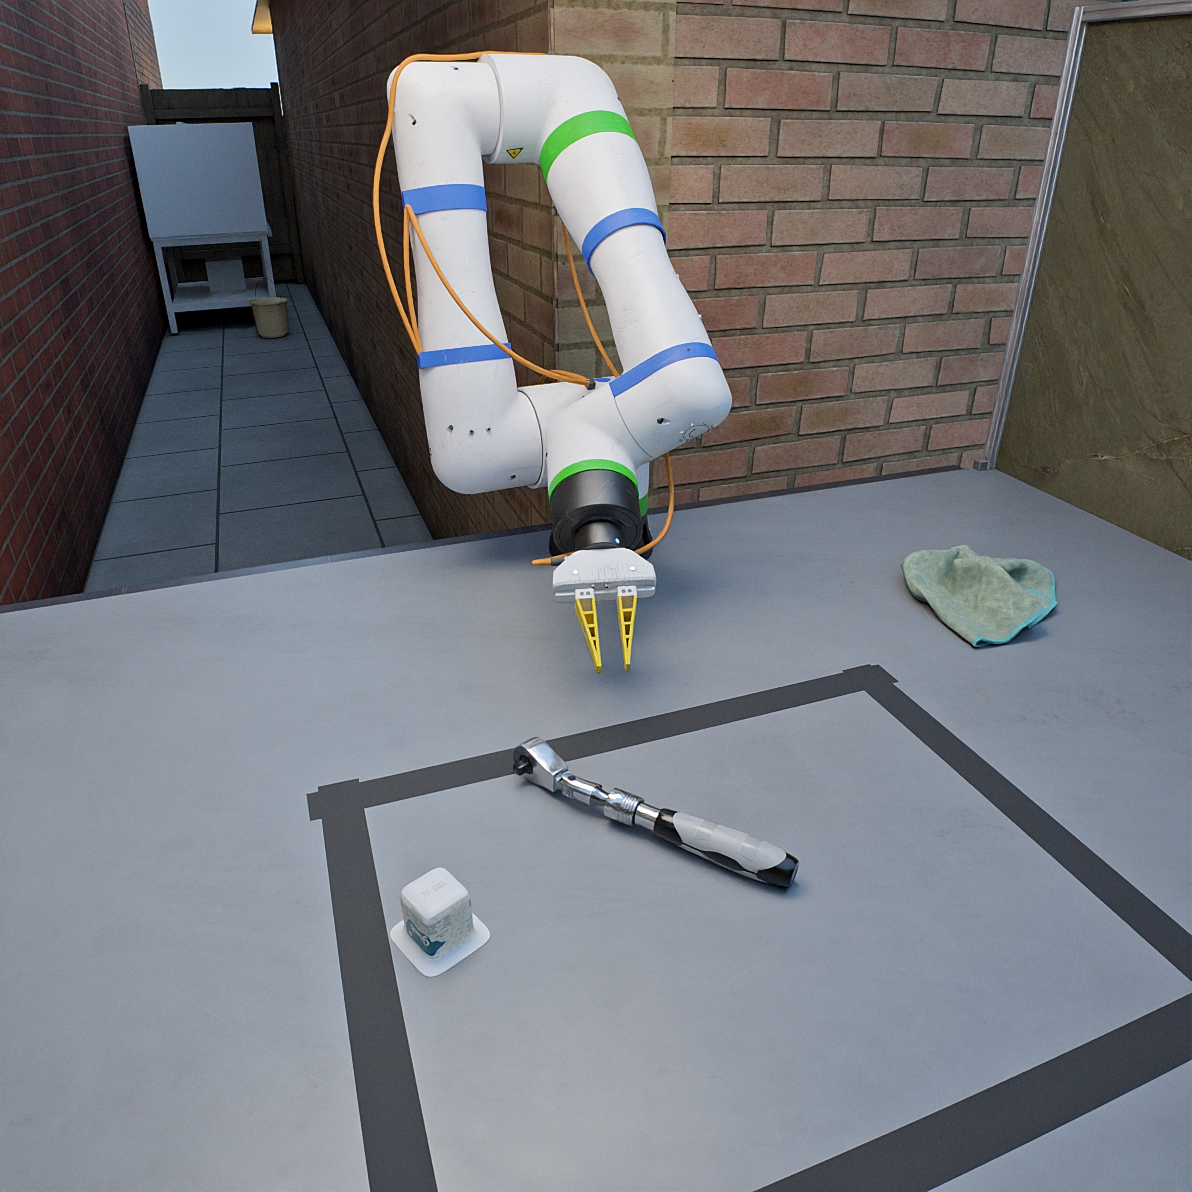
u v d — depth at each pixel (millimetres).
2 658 1035
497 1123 549
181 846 764
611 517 948
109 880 727
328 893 718
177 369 5708
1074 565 1252
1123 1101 554
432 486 3130
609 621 1112
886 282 1707
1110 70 1243
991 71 1575
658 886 725
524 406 1119
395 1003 626
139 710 943
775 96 1461
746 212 1539
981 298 1800
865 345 1753
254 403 4974
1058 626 1099
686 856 755
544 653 1046
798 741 896
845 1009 621
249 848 762
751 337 1656
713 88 1421
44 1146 529
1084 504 1431
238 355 6037
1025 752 877
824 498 1475
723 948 670
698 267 1556
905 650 1050
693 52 1384
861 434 1851
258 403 4973
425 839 774
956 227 1700
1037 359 1471
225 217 6400
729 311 1617
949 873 735
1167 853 750
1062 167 1354
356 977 646
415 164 1013
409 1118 551
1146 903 701
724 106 1443
